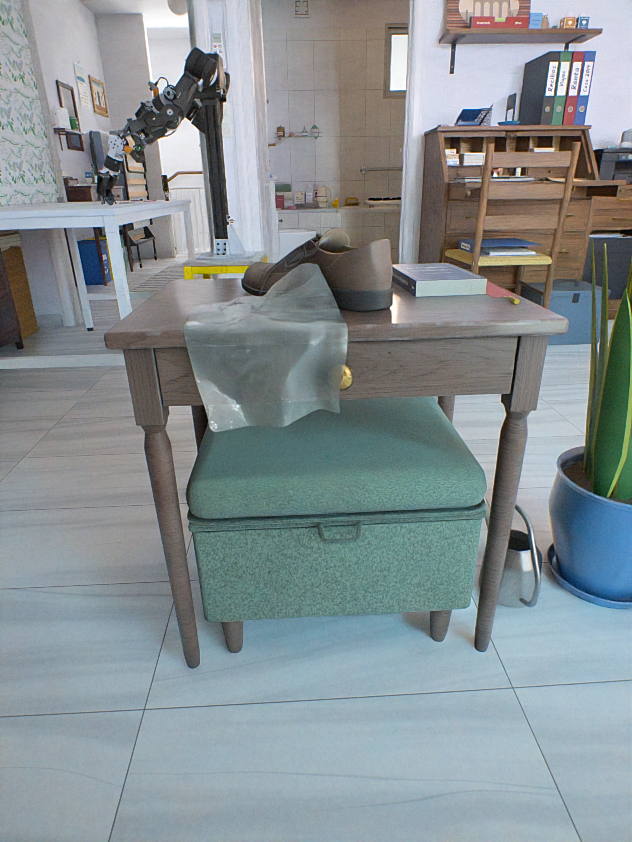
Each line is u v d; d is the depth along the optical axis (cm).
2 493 143.5
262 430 90.8
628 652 91.1
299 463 79.7
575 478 102.7
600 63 277.7
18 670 90.1
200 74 190.1
